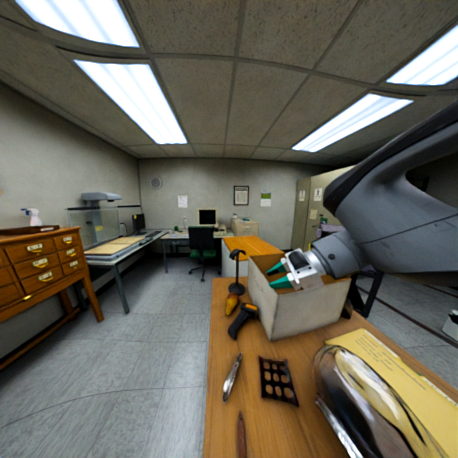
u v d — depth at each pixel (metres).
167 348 0.873
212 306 0.574
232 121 1.267
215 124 1.320
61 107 0.849
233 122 1.285
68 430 0.518
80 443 0.492
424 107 0.864
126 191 1.968
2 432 0.548
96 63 0.587
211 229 1.680
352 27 0.483
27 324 0.771
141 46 0.528
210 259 2.570
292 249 2.823
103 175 1.487
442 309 1.118
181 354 0.838
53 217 0.928
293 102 0.952
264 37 0.512
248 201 2.591
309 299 0.391
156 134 1.451
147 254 2.532
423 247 0.092
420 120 0.988
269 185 2.568
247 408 0.240
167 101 0.935
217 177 2.445
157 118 1.149
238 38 0.516
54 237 0.711
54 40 0.526
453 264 0.083
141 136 1.472
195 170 2.381
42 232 0.672
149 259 2.494
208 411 0.235
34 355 0.755
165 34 0.495
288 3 0.424
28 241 0.590
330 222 1.791
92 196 1.168
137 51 0.546
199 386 0.652
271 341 0.402
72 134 1.039
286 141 1.669
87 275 0.950
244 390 0.271
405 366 0.298
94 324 0.988
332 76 0.677
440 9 0.486
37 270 0.618
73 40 0.514
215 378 0.297
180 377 0.692
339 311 0.444
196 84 0.798
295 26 0.475
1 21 0.515
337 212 0.167
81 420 0.532
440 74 0.670
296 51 0.564
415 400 0.252
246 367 0.325
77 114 0.933
